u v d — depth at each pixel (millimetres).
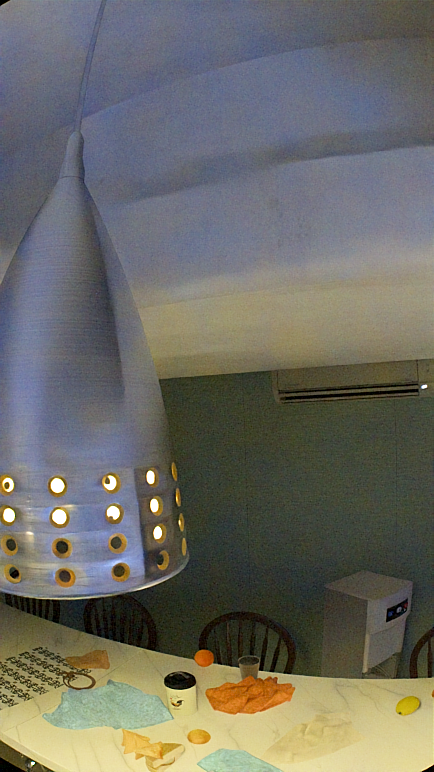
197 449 3054
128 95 764
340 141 610
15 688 1332
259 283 510
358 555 2593
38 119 795
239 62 683
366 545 2578
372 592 2062
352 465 2646
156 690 1467
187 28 581
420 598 2413
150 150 744
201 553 3005
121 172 766
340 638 2123
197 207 522
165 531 302
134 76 705
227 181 508
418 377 2314
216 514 2976
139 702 1311
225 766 922
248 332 1047
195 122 711
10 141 855
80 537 260
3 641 1742
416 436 2505
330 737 1086
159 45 622
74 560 256
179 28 580
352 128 603
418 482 2483
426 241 422
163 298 559
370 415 2620
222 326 966
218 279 519
